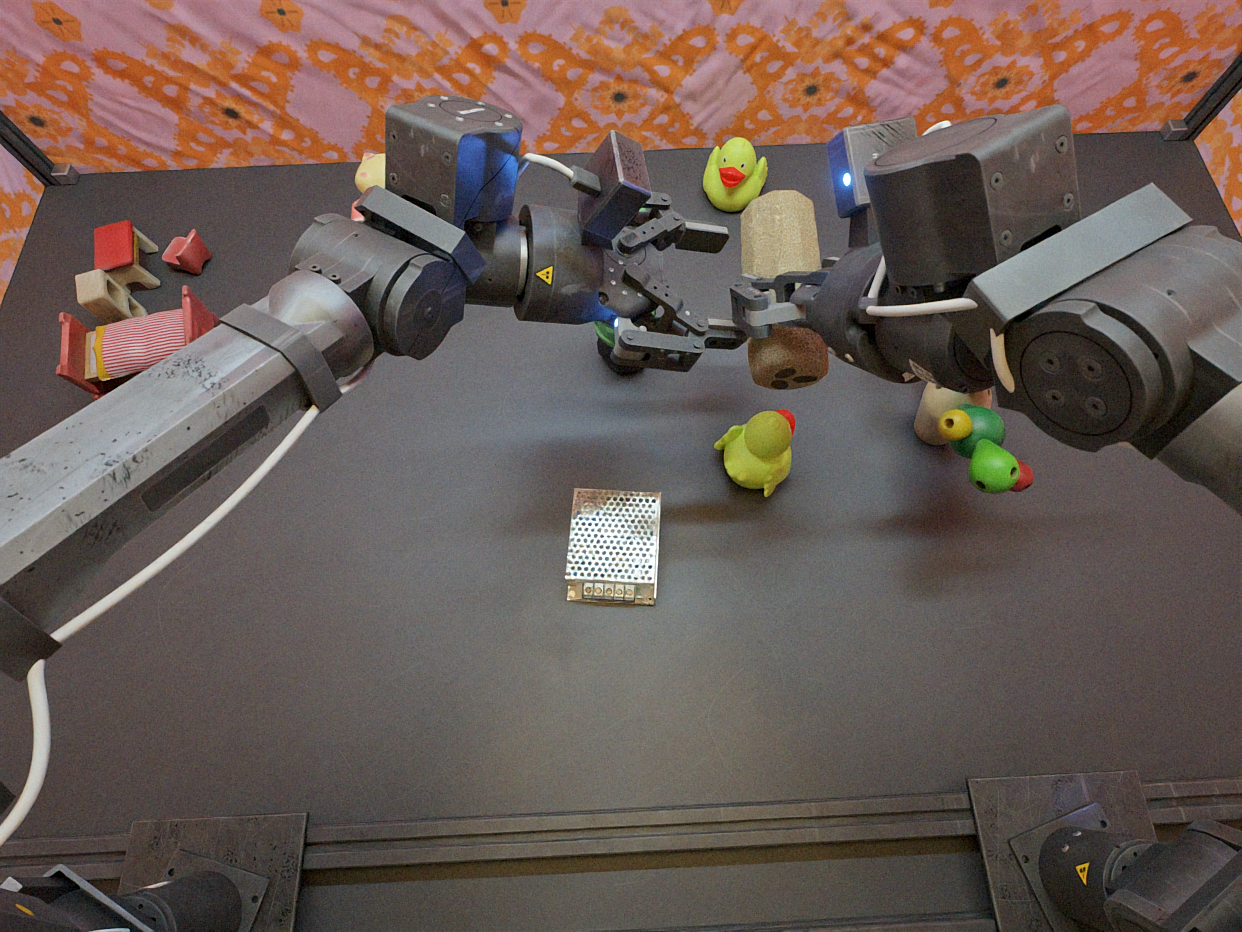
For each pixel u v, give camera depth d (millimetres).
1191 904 369
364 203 373
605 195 384
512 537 655
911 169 270
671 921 534
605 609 628
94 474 250
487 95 766
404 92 758
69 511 241
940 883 543
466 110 381
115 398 274
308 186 827
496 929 533
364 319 337
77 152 810
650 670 607
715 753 581
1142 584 634
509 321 750
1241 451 215
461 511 666
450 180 359
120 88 736
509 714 594
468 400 713
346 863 524
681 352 449
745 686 601
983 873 545
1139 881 405
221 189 827
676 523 660
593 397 713
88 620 255
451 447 692
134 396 276
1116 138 850
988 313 254
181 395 280
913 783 571
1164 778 571
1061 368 246
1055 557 644
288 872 517
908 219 283
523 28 697
